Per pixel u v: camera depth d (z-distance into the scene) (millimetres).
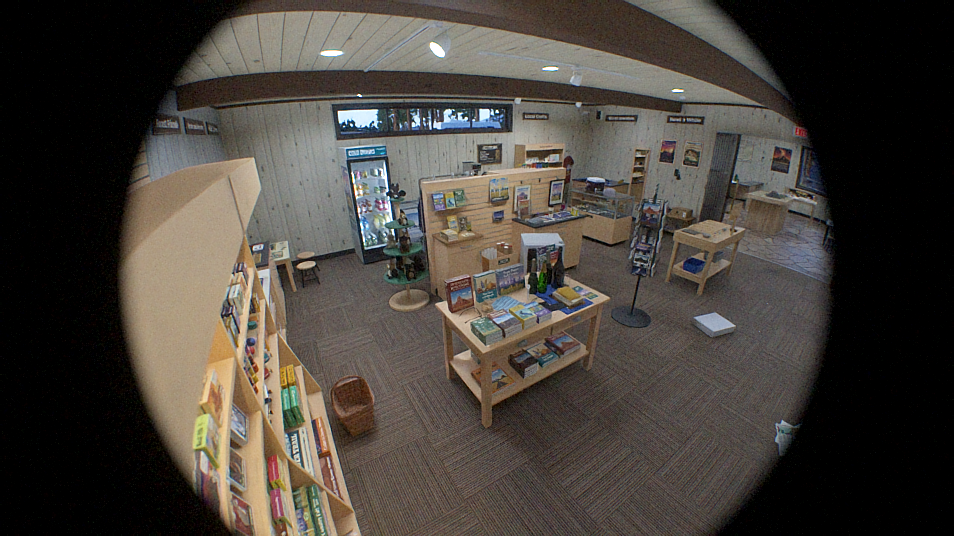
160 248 333
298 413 1881
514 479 2014
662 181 6677
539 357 2758
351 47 2041
